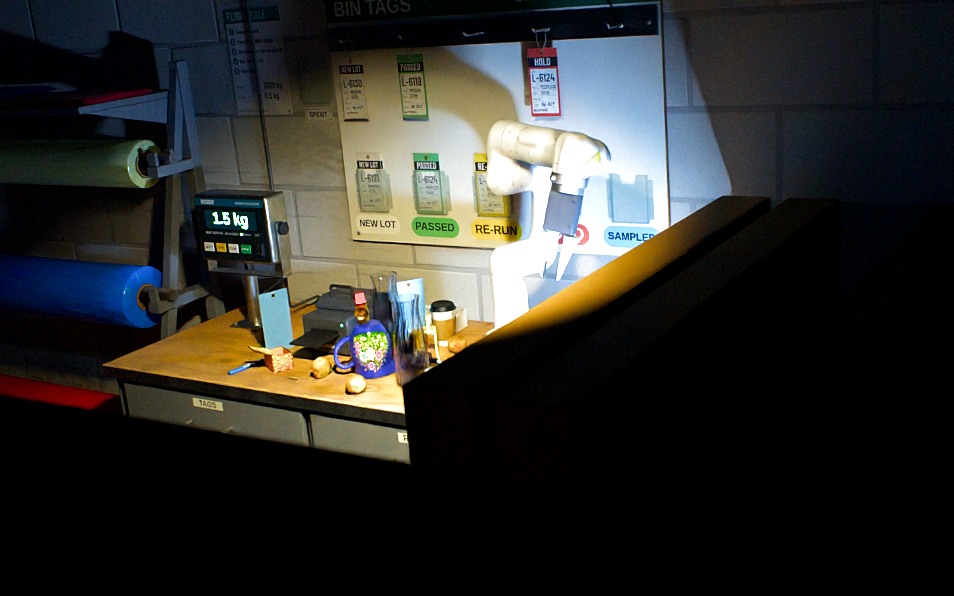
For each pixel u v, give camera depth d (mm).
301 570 745
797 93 2473
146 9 3435
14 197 4038
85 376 4112
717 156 2610
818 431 1291
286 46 3189
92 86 3658
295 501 729
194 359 2969
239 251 3133
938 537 1281
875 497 1548
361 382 2591
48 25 3687
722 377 1880
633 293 1918
